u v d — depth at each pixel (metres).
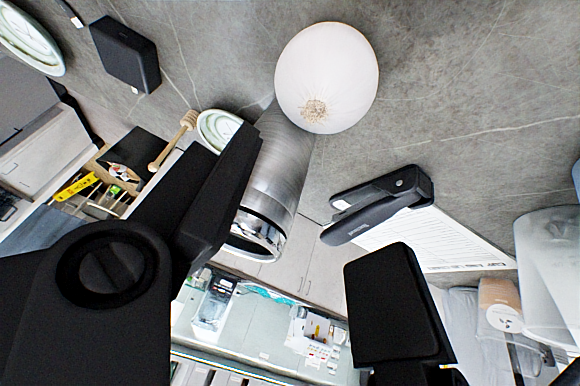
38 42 0.288
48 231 2.091
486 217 0.314
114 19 0.236
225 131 0.321
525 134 0.205
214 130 0.325
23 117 1.686
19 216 2.000
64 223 2.154
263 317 2.626
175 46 0.241
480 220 0.323
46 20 0.265
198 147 0.052
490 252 0.377
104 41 0.230
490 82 0.180
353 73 0.150
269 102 0.264
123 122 2.087
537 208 0.272
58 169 2.171
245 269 1.888
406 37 0.172
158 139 1.895
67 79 0.348
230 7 0.193
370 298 0.083
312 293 2.083
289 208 0.183
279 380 2.254
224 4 0.192
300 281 2.070
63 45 0.290
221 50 0.228
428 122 0.224
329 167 0.329
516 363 0.390
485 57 0.167
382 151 0.273
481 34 0.158
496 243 0.358
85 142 2.326
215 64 0.244
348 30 0.151
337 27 0.151
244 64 0.233
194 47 0.235
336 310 2.135
